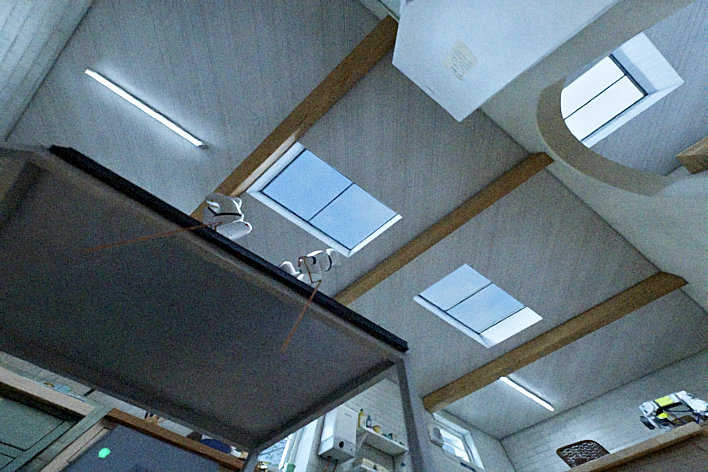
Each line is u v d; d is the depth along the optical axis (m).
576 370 3.136
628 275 2.655
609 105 2.549
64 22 1.897
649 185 1.775
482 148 2.233
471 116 2.144
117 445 0.451
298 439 2.062
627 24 0.968
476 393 3.306
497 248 2.571
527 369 3.144
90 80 2.096
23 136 2.262
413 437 0.605
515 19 0.664
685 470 0.830
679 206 1.642
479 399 3.345
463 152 2.248
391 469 2.160
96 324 0.893
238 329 0.890
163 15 1.932
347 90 2.080
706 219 1.592
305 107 1.984
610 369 3.121
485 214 2.446
